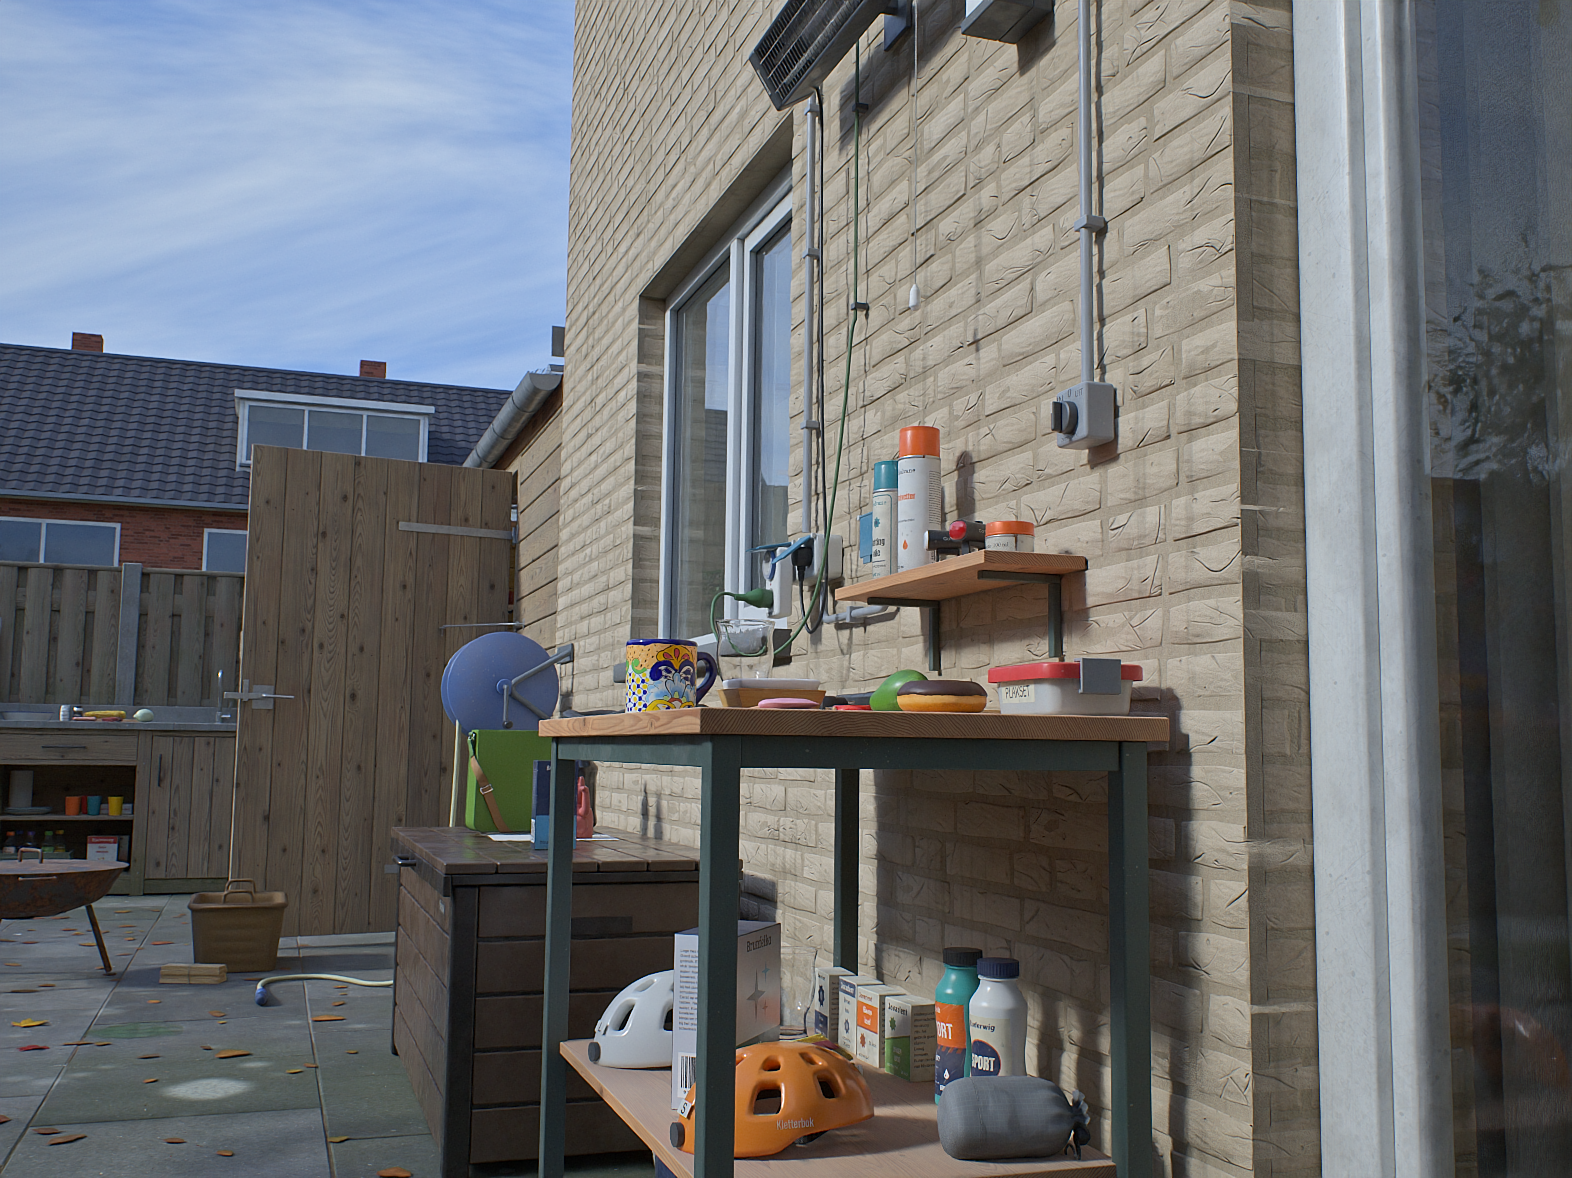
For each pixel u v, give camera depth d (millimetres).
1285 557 1628
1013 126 2165
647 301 4459
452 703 5004
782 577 2807
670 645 1852
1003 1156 1648
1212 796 1636
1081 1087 1859
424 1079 3142
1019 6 2055
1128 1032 1638
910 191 2523
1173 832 1701
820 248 2772
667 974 2184
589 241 5225
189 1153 2928
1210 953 1622
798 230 3065
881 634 2545
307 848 5963
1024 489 2085
